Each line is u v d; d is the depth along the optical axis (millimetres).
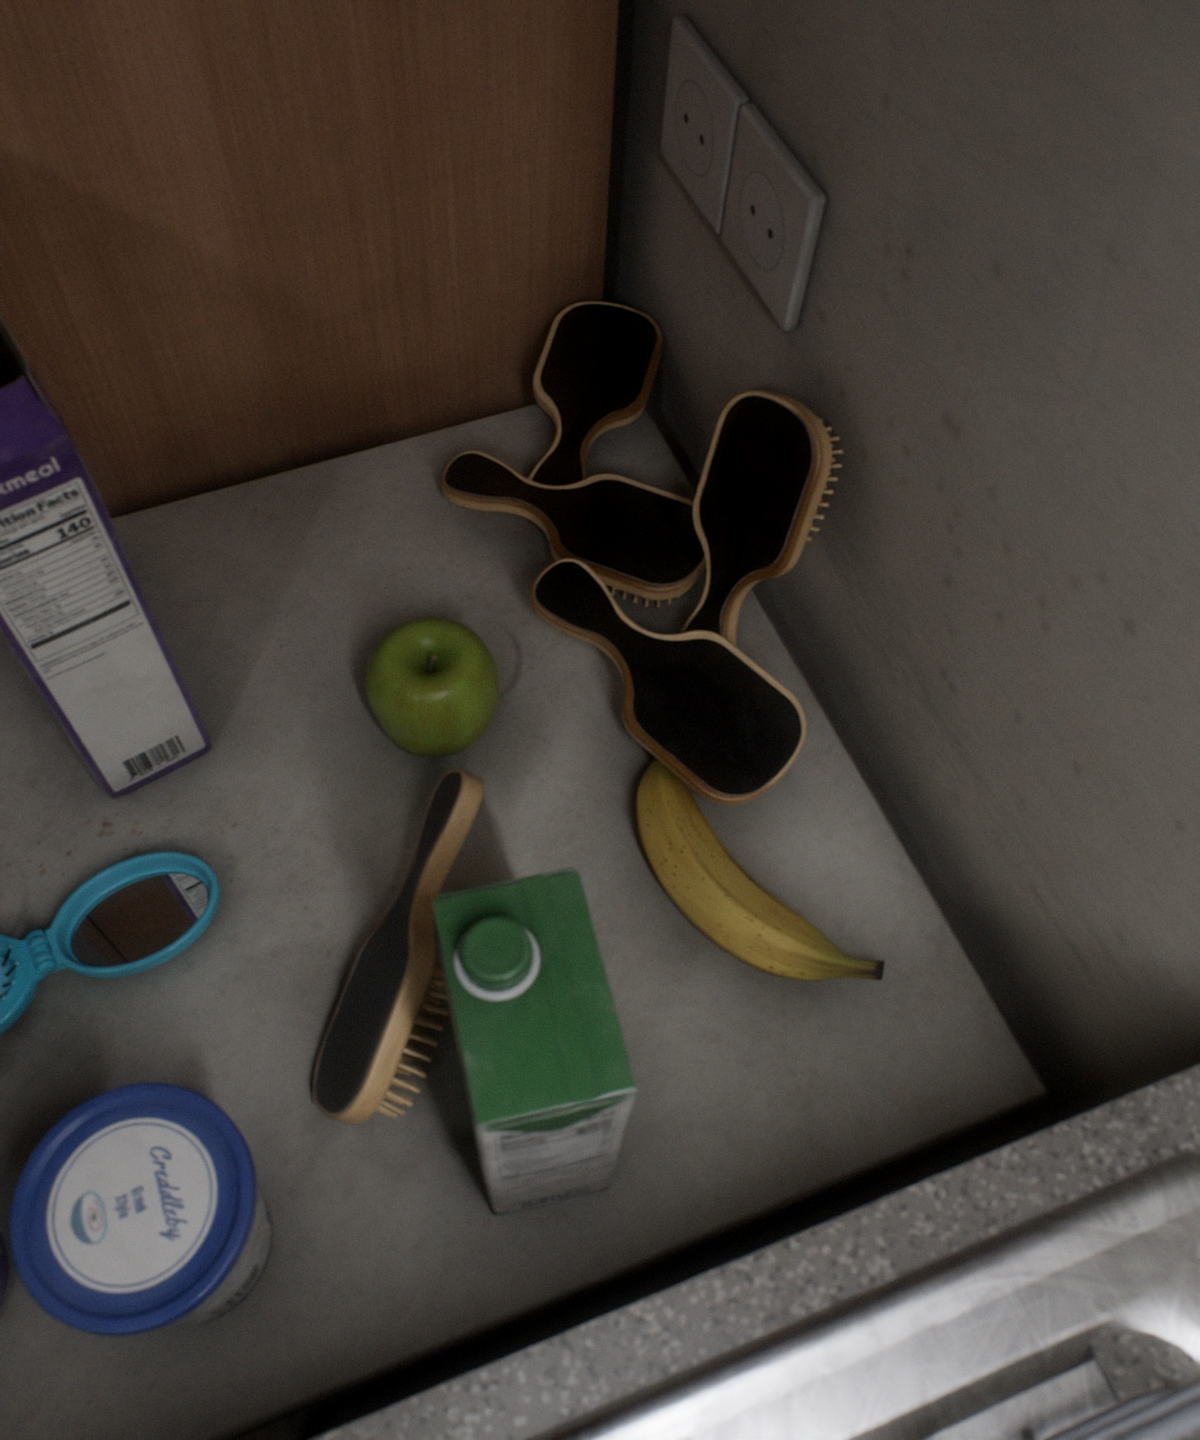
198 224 722
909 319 573
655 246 828
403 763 729
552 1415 410
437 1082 634
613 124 830
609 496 791
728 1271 432
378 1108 597
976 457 558
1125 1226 438
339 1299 582
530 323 878
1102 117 426
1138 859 537
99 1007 652
